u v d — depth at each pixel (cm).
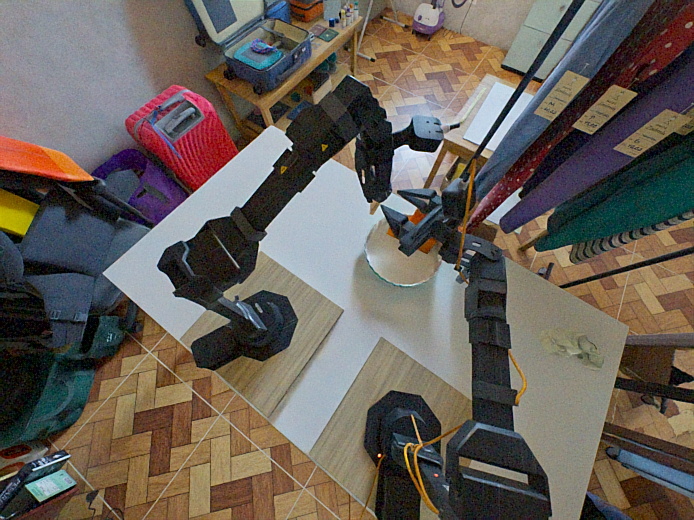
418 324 74.6
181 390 130.9
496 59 239.1
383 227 86.0
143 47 121.1
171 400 129.1
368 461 60.5
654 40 40.0
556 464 62.1
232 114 173.9
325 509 113.6
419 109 212.2
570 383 69.0
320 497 115.2
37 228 83.7
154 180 135.1
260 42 145.1
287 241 84.3
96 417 125.9
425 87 222.8
